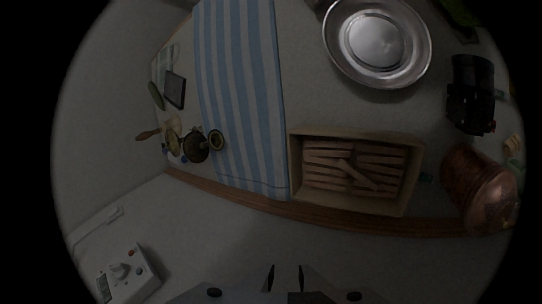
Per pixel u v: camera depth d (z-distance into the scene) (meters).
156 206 0.327
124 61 0.283
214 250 0.215
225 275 0.171
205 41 0.251
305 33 0.180
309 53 0.193
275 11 0.177
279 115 0.253
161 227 0.253
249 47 0.222
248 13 0.191
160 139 0.539
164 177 0.515
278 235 0.248
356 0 0.117
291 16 0.174
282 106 0.245
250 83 0.251
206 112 0.328
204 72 0.286
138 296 0.082
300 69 0.209
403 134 0.165
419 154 0.143
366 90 0.182
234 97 0.278
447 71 0.109
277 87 0.235
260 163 0.313
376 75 0.166
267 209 0.299
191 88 0.329
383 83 0.161
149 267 0.132
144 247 0.189
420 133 0.166
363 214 0.248
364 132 0.175
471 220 0.071
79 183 0.175
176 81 0.330
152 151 0.506
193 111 0.357
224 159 0.363
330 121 0.223
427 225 0.180
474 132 0.090
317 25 0.167
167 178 0.504
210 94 0.303
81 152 0.187
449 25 0.070
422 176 0.173
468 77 0.069
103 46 0.156
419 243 0.168
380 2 0.106
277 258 0.203
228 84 0.272
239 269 0.183
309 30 0.176
